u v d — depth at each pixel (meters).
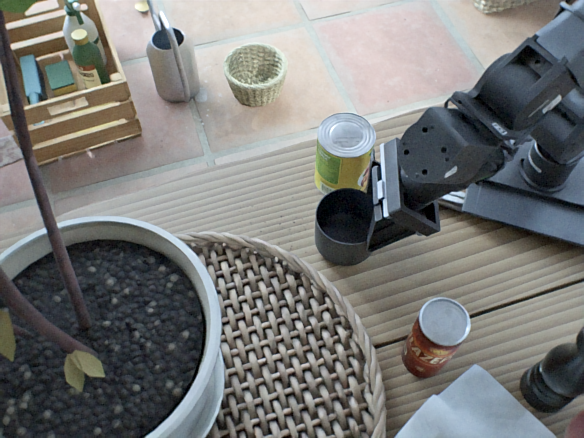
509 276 0.776
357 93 1.680
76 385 0.472
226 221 0.822
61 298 0.556
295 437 0.654
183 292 0.560
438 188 0.638
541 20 1.844
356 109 1.648
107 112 1.479
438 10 1.872
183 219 0.824
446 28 1.825
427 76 1.715
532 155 0.784
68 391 0.506
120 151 1.571
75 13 1.527
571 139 0.691
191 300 0.556
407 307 0.753
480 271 0.780
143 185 1.511
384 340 0.730
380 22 1.840
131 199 0.842
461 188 0.633
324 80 1.707
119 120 1.612
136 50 1.776
